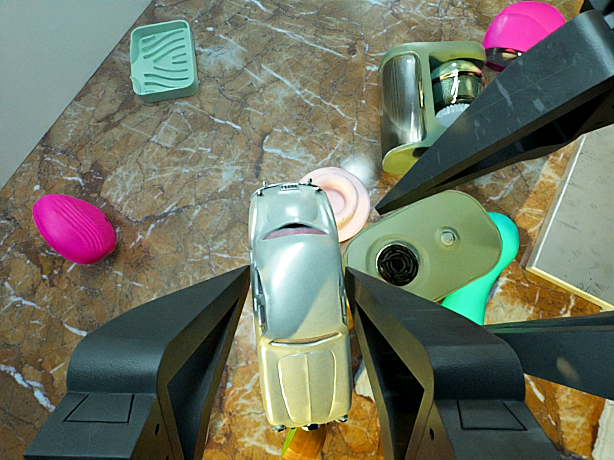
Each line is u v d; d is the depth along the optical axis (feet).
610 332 0.254
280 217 0.436
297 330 0.387
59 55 1.426
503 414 0.212
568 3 1.581
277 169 1.437
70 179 1.472
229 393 1.222
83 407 0.212
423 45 1.258
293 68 1.563
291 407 0.414
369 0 1.641
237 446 1.177
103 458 0.187
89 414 0.208
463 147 0.335
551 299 1.251
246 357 1.250
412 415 0.312
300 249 0.401
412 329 0.260
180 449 0.267
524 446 0.195
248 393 1.219
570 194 1.296
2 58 1.247
